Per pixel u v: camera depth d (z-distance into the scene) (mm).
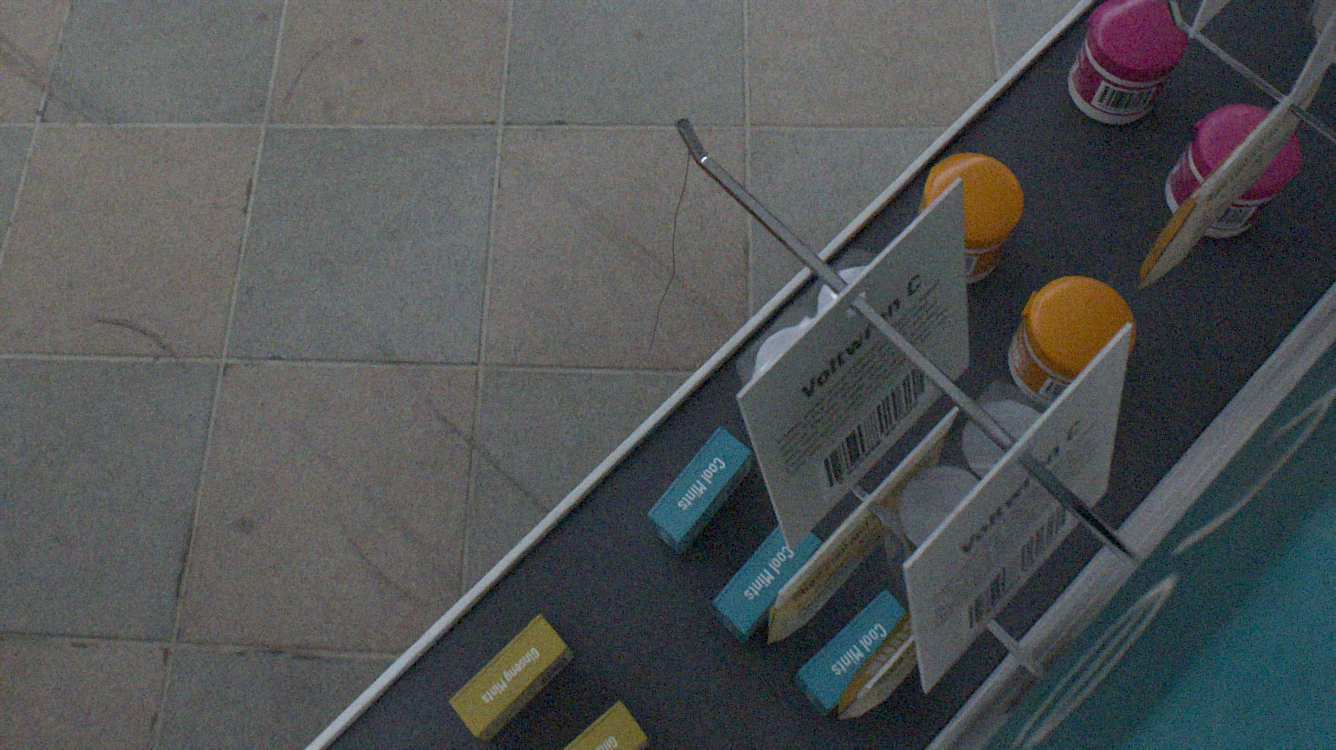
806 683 698
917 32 1931
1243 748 138
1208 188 571
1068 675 217
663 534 757
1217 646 143
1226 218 803
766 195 1833
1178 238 617
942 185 784
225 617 1637
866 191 1821
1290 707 139
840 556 542
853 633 707
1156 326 808
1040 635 642
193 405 1771
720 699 734
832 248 845
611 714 700
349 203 1891
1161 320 810
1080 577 714
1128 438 779
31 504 1729
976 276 820
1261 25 898
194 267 1868
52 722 1599
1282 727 139
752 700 733
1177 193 824
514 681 713
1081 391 361
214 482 1719
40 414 1787
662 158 1876
